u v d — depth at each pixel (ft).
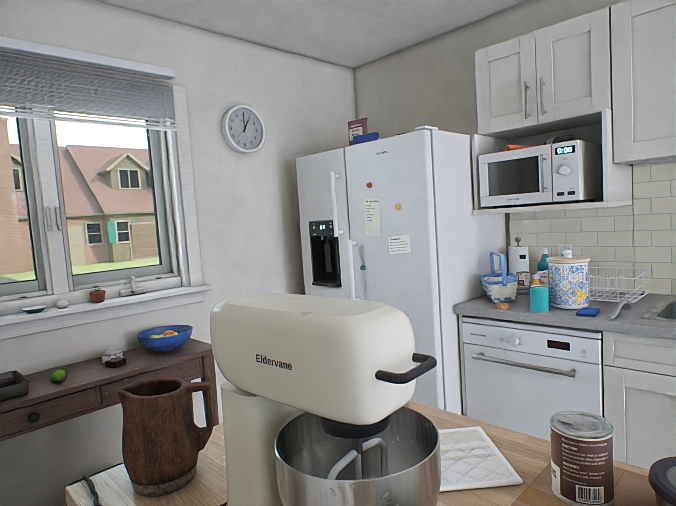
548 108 6.790
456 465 2.622
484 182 7.339
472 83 8.752
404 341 1.683
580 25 6.377
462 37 8.800
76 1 6.693
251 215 8.868
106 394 5.990
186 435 2.633
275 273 9.287
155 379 2.821
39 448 6.410
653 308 6.043
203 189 8.148
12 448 6.189
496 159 7.157
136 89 7.134
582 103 6.460
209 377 6.990
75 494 2.636
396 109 10.080
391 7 7.752
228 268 8.519
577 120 6.865
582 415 2.387
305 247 8.783
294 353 1.713
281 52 9.351
